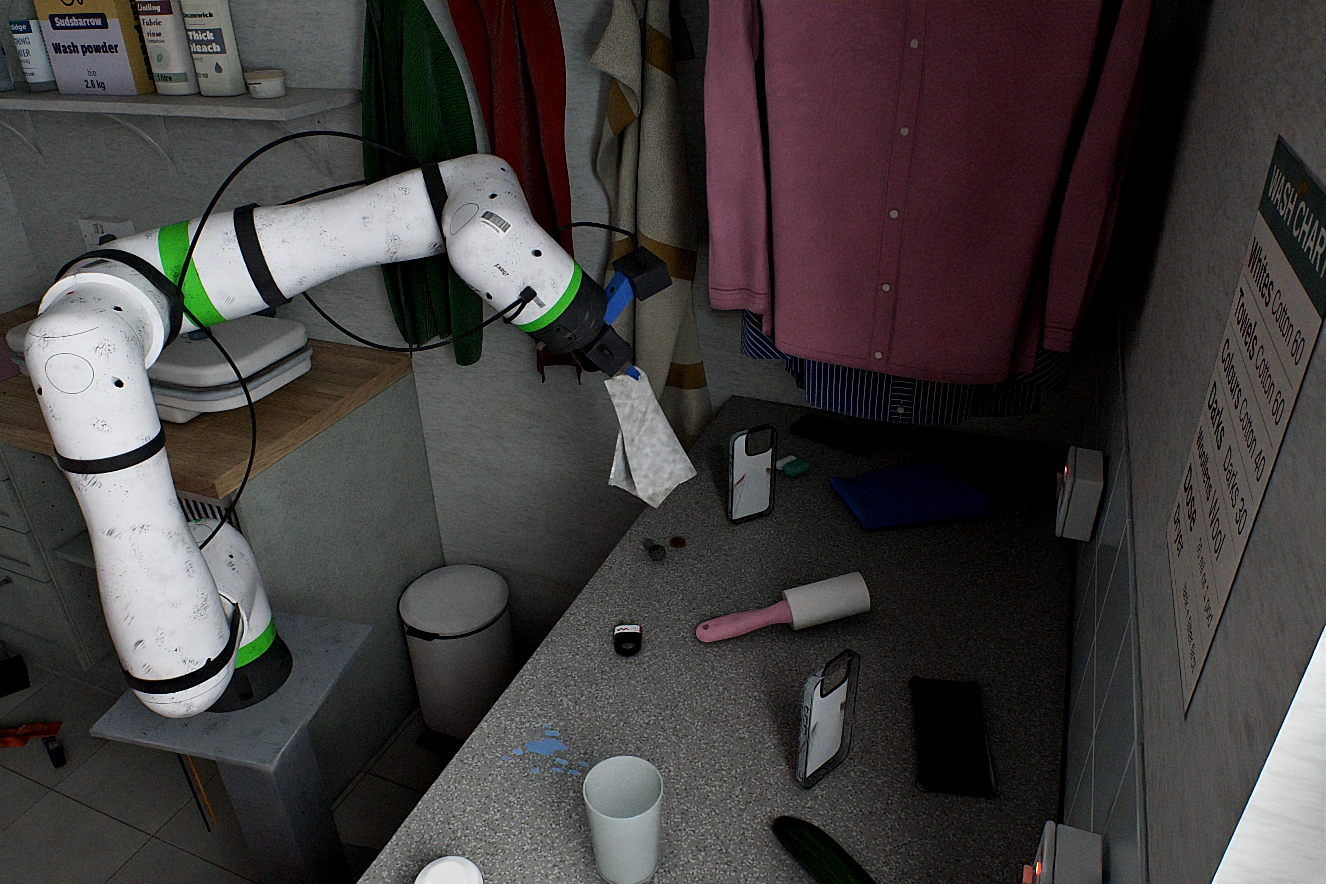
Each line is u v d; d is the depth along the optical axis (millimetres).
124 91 1841
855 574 1183
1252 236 584
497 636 2120
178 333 1062
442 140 1636
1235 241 640
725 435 1649
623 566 1318
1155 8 1256
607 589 1273
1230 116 735
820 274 1193
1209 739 481
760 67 1207
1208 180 791
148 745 1259
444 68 1665
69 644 2197
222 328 1841
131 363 925
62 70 1869
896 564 1309
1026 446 1595
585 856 905
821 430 1637
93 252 1014
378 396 1985
